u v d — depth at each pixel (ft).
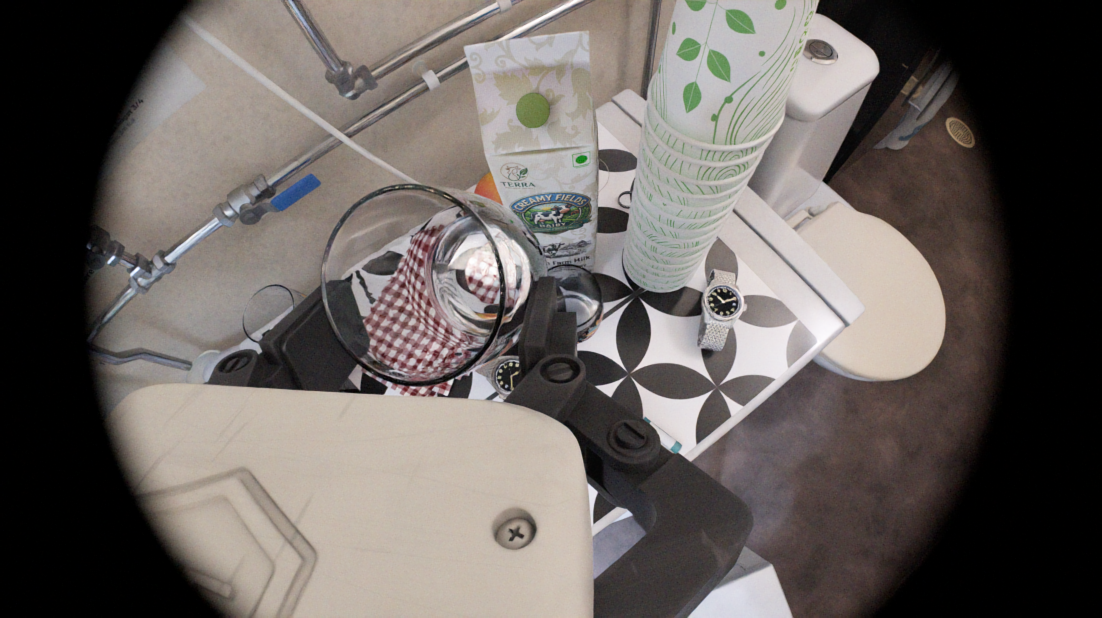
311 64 1.149
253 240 1.508
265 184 1.243
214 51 0.941
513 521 0.164
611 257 1.458
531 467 0.181
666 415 1.250
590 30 1.698
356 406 0.215
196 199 1.230
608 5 1.638
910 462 3.429
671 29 0.613
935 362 3.718
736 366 1.278
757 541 3.389
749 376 1.263
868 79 1.945
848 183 4.545
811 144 2.152
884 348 2.489
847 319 1.298
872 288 2.634
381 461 0.183
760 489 3.543
